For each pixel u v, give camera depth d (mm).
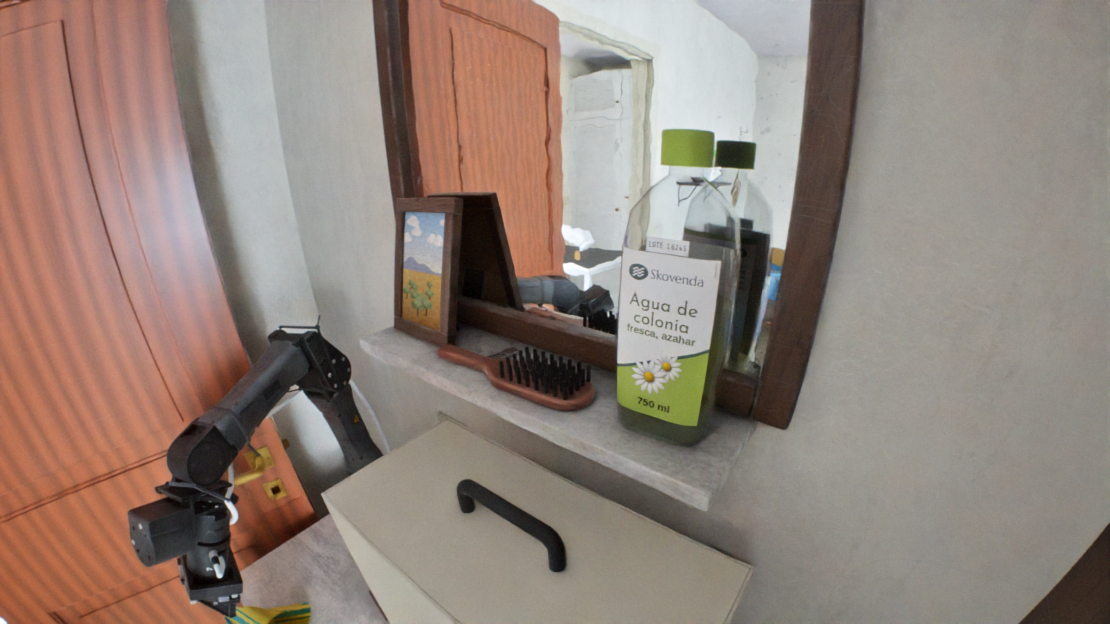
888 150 228
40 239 374
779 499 404
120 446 561
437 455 506
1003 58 156
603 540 392
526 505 434
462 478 470
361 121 560
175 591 701
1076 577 215
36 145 322
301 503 841
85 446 512
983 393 247
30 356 411
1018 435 237
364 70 507
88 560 551
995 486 260
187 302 564
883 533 342
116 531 582
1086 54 121
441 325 499
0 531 416
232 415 450
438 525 409
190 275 553
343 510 421
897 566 343
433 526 407
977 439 260
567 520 416
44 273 394
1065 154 155
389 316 741
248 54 630
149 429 587
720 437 350
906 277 256
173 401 604
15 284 366
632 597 337
